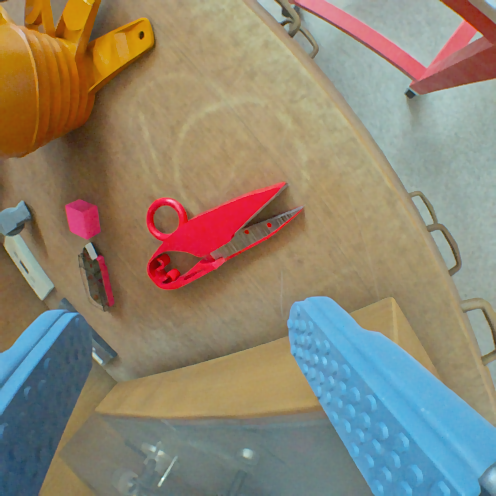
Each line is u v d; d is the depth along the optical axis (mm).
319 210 131
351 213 125
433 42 536
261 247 153
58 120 126
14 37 86
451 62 273
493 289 767
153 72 126
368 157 111
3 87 86
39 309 335
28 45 91
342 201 124
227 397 135
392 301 113
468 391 146
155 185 161
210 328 206
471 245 742
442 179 698
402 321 109
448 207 725
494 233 693
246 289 172
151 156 152
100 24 120
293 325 70
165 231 175
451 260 792
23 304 319
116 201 180
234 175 139
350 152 113
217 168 140
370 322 111
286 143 121
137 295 224
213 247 151
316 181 125
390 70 619
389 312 107
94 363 360
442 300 126
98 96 145
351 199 122
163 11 107
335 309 62
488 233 702
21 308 315
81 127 161
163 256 179
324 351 52
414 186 742
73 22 110
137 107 139
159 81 127
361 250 132
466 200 693
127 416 208
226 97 120
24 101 98
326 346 51
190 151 141
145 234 184
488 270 749
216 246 150
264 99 115
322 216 132
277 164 128
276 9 638
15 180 229
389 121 687
